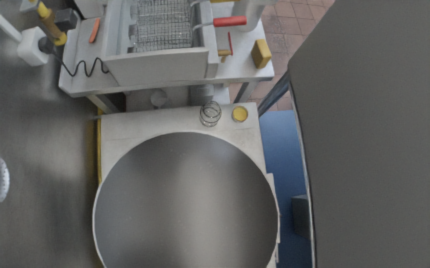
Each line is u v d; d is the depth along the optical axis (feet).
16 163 1.333
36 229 1.442
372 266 1.260
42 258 1.423
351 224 1.549
